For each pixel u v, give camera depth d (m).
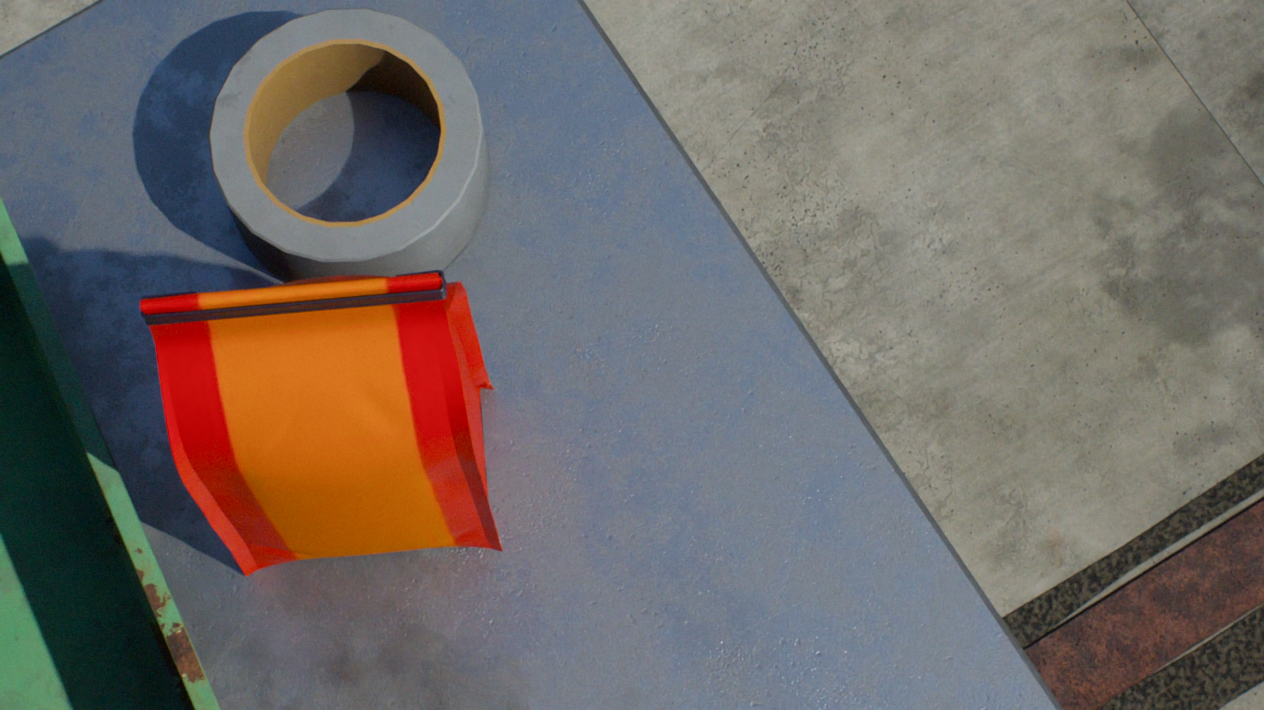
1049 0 2.185
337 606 1.179
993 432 2.089
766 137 2.158
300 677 1.171
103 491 1.103
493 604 1.178
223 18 1.255
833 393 1.201
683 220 1.224
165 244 1.226
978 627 1.171
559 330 1.211
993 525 2.069
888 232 2.135
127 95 1.246
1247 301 2.113
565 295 1.215
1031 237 2.131
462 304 1.103
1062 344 2.107
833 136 2.157
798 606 1.175
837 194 2.144
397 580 1.182
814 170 2.150
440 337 1.019
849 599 1.176
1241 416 2.088
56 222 1.230
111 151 1.239
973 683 1.165
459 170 1.181
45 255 1.226
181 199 1.232
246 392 1.025
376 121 1.240
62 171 1.236
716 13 2.188
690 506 1.188
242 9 1.256
